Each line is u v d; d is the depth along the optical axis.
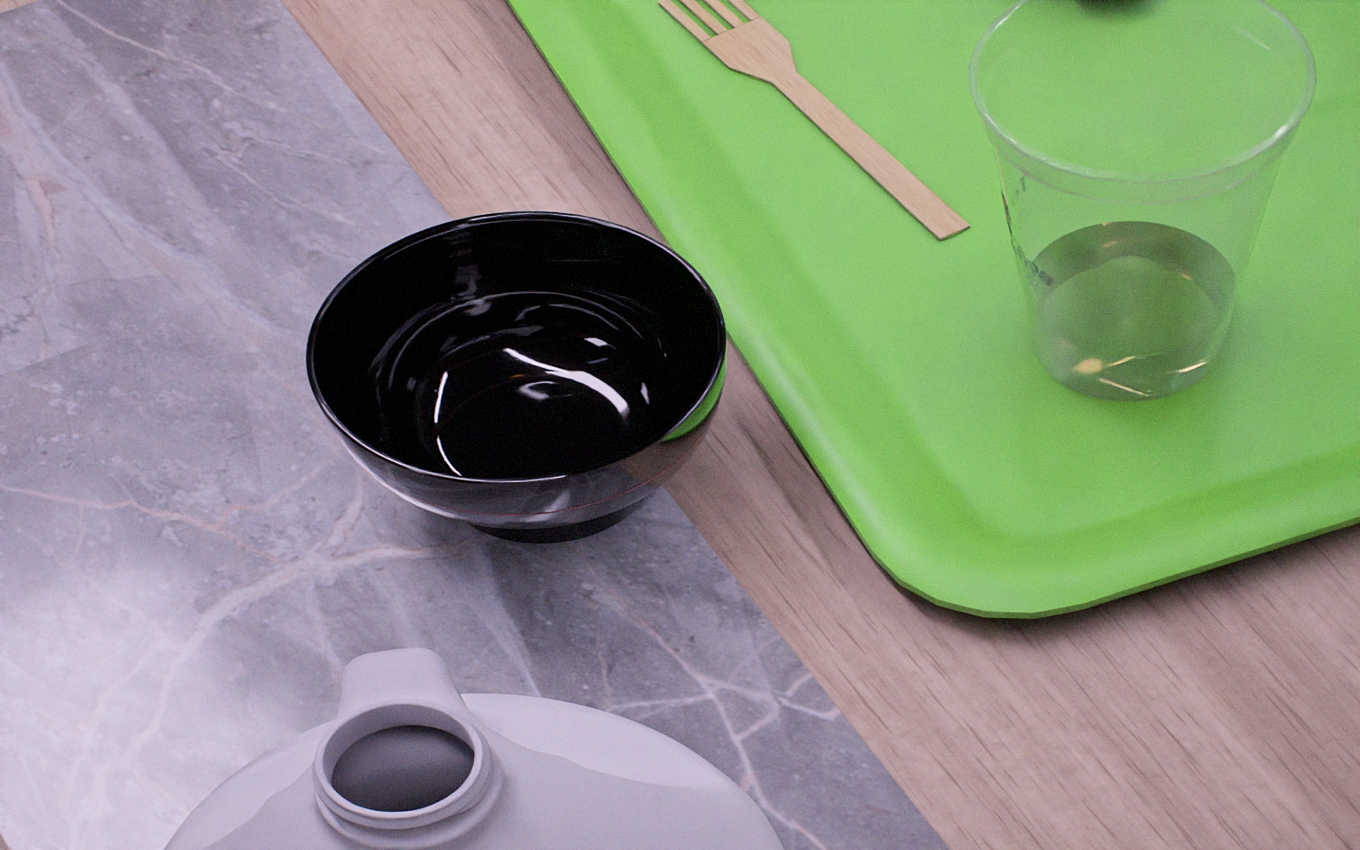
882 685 1.148
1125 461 1.189
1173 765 1.123
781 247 1.252
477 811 0.820
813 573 1.175
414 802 0.882
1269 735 1.127
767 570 1.177
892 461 1.180
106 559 1.196
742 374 1.226
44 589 1.191
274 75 1.322
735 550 1.183
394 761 0.858
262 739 1.150
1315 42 1.294
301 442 1.220
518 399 1.192
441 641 1.168
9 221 1.288
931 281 1.240
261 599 1.183
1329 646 1.145
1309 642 1.147
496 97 1.310
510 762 0.841
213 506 1.207
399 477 1.112
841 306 1.236
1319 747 1.123
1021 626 1.157
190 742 1.151
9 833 1.135
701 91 1.300
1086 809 1.116
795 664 1.153
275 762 0.935
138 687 1.165
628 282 1.176
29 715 1.161
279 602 1.181
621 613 1.170
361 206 1.281
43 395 1.240
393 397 1.183
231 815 0.927
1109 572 1.143
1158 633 1.152
